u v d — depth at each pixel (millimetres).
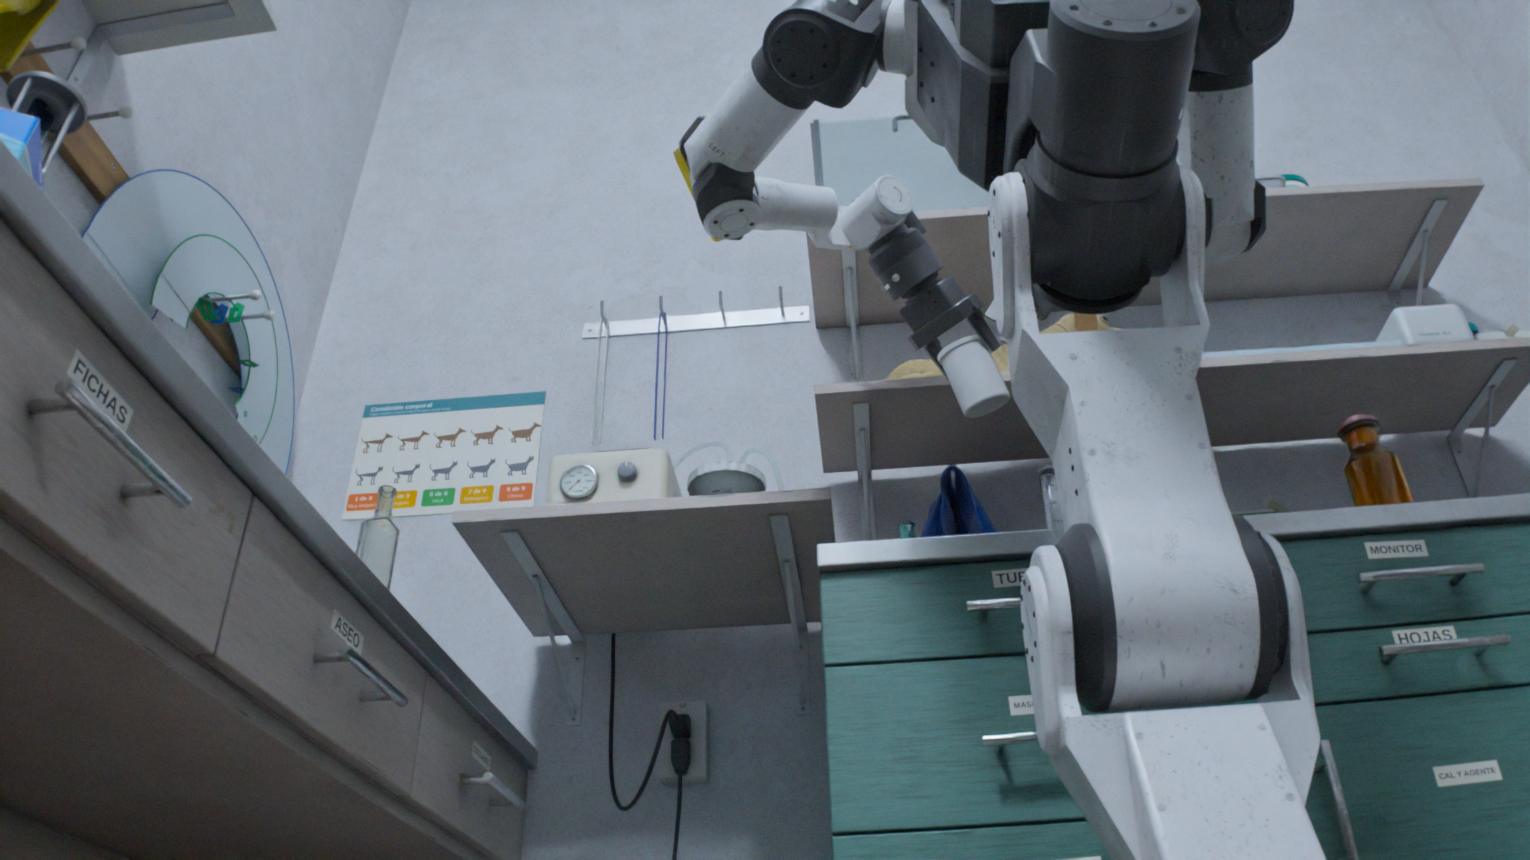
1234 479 1837
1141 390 877
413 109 2567
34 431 674
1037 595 815
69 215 1459
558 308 2182
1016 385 977
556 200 2348
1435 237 1891
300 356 2130
